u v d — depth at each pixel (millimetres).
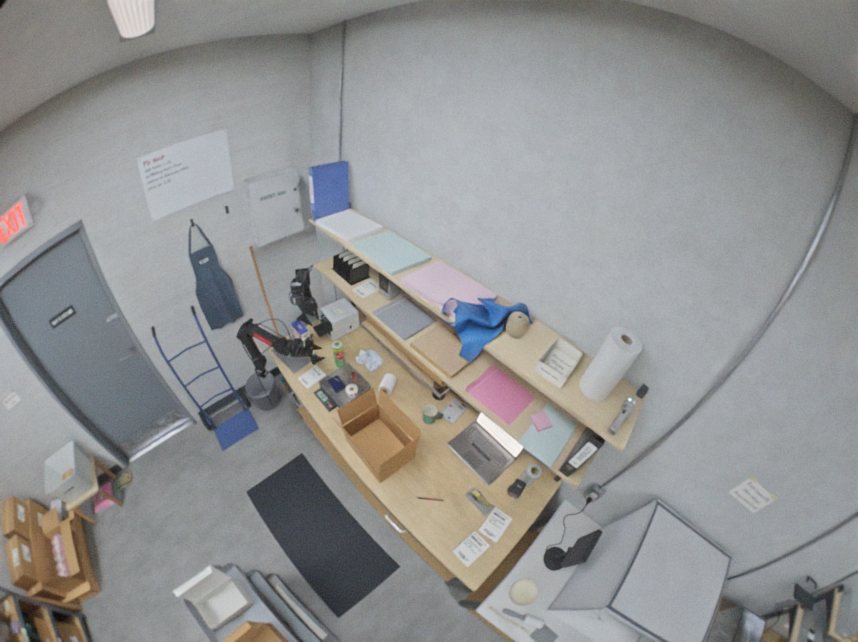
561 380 916
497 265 1218
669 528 903
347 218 1621
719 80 373
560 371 973
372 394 1490
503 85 820
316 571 1609
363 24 1021
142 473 1712
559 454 1098
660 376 882
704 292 673
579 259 950
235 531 1671
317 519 1896
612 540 1107
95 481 1199
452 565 1117
